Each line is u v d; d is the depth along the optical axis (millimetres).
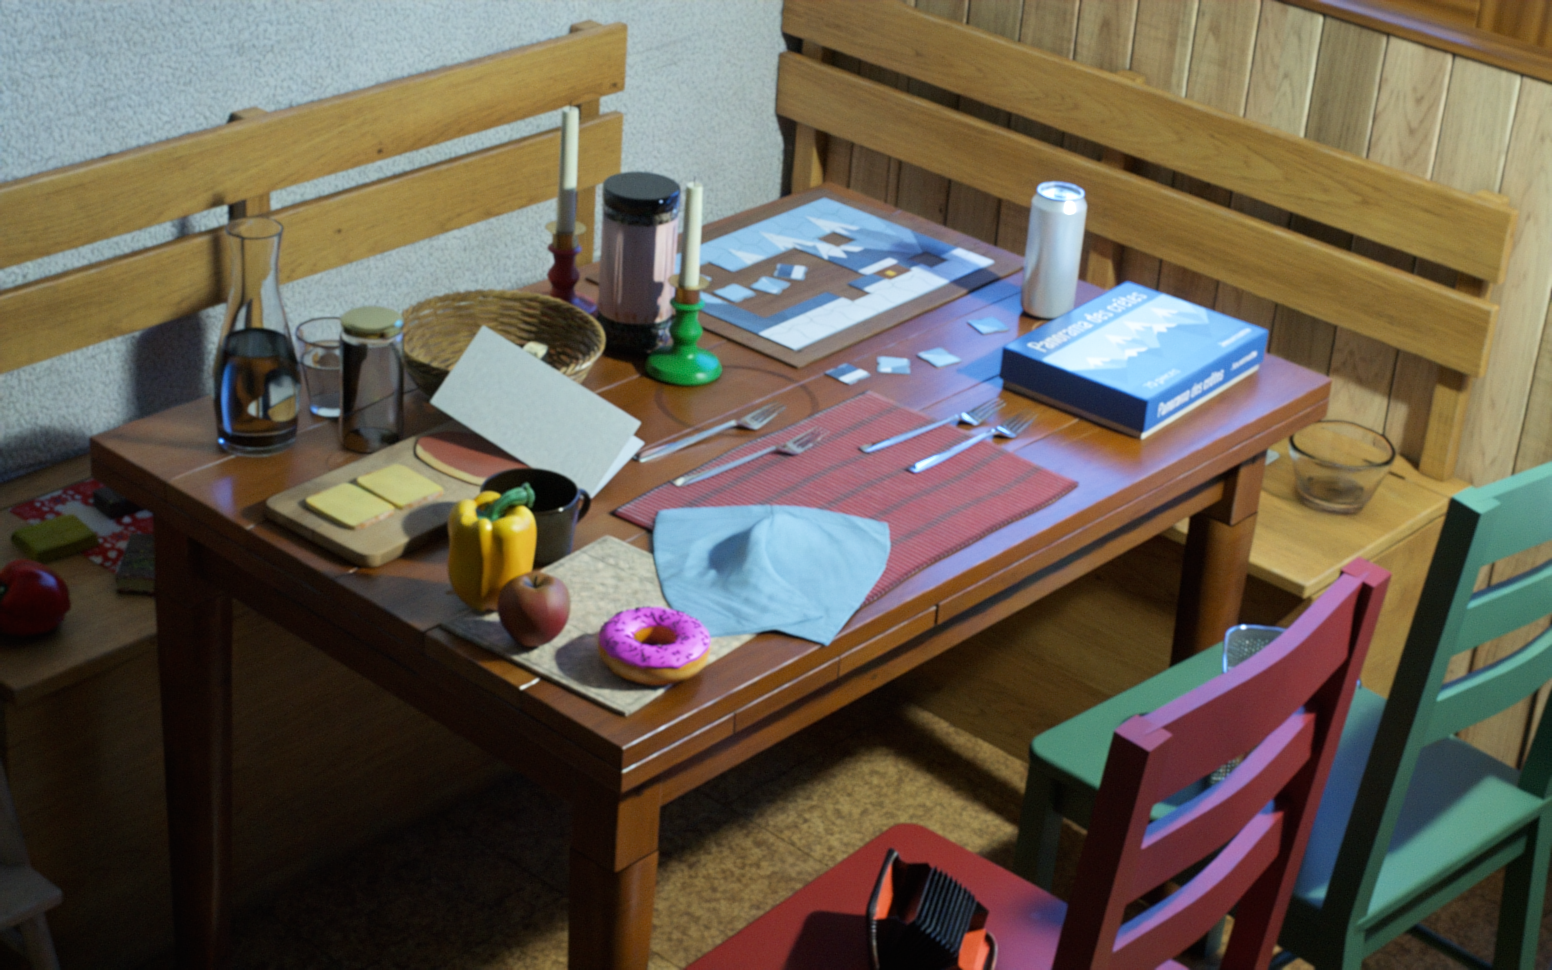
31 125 3253
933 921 2620
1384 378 3741
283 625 2865
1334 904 2787
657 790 2578
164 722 3055
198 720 3021
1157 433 3088
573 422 2871
